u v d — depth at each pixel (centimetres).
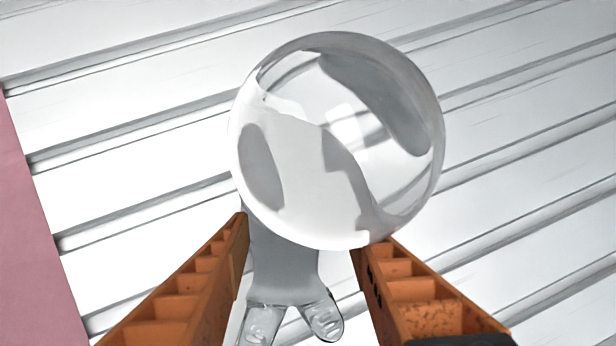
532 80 30.1
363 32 28.4
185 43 27.4
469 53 29.5
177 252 24.1
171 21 26.2
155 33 25.9
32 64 24.4
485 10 30.4
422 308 11.3
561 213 29.7
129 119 24.8
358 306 26.5
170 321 11.3
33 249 22.8
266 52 27.0
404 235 26.5
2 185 23.1
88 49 25.1
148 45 26.4
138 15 26.0
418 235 26.7
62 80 25.7
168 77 25.6
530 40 30.6
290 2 28.2
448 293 12.1
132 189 24.2
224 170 25.3
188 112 26.6
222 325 14.1
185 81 25.8
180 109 25.6
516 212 28.1
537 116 29.6
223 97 26.5
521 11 32.3
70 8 25.3
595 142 30.1
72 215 23.4
